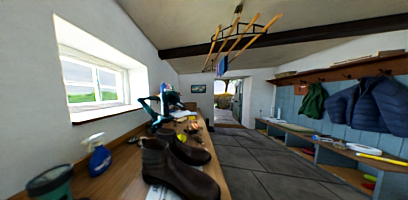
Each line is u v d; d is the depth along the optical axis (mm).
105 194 270
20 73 243
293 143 1397
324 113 1237
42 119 277
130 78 951
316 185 857
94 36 428
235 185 872
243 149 1436
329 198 750
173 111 1218
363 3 598
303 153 1251
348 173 931
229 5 594
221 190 275
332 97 1051
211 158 414
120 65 827
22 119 245
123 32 599
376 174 880
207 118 2417
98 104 673
